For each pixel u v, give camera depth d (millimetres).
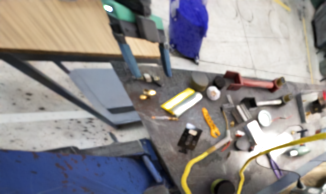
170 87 382
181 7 826
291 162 786
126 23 177
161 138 374
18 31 284
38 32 299
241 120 508
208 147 462
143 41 413
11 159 71
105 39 363
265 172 649
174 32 974
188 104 385
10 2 277
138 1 167
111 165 187
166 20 1099
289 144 277
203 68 1307
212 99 448
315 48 2682
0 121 679
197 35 978
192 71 417
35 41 298
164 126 377
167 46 237
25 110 721
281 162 725
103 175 153
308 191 456
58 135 792
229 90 502
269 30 1847
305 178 651
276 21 1927
